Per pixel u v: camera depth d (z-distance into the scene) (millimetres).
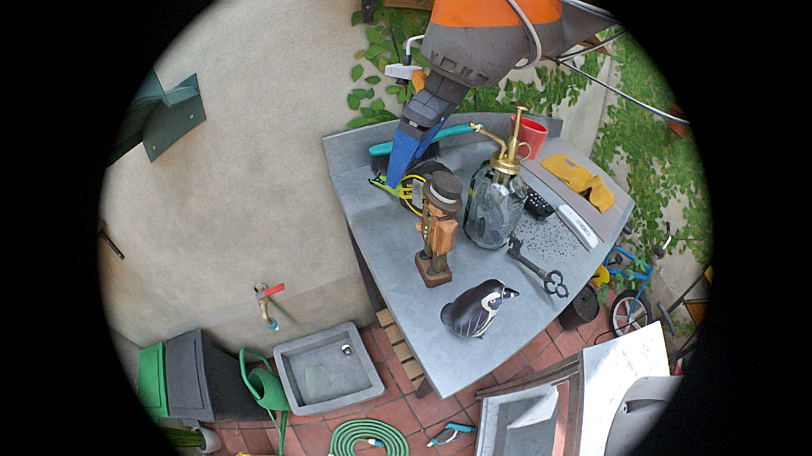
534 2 59
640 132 506
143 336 320
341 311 871
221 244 414
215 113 223
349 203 387
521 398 653
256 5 104
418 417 759
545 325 233
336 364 894
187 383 313
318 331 909
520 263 298
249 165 345
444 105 209
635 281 834
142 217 201
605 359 219
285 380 737
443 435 666
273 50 203
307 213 501
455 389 196
